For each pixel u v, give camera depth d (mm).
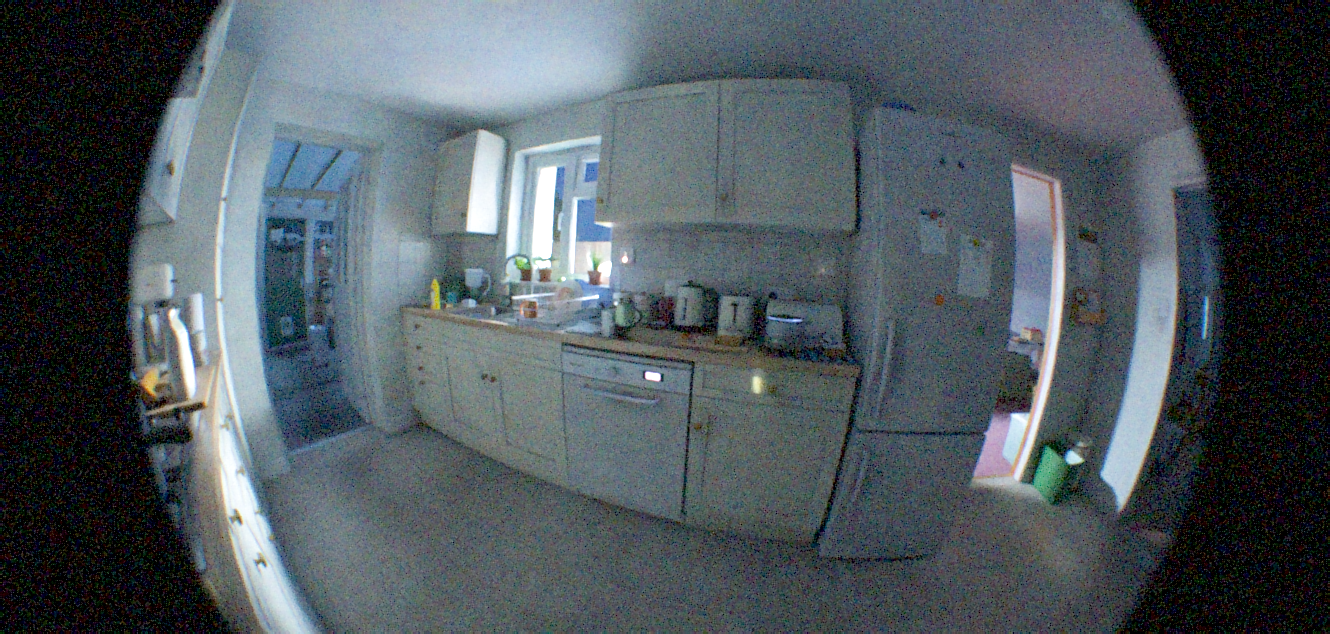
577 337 1422
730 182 1449
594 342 1398
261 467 710
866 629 733
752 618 890
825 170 1326
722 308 1513
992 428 2141
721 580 1100
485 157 1999
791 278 1720
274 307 2599
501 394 1649
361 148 1500
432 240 2142
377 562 763
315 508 824
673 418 1344
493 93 1700
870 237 1148
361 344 1741
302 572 441
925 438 990
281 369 2096
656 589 1044
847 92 1237
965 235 892
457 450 1836
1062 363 1180
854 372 1101
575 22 1128
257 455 708
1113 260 871
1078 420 1105
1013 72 773
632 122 1566
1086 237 1028
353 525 882
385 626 493
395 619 549
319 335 2541
